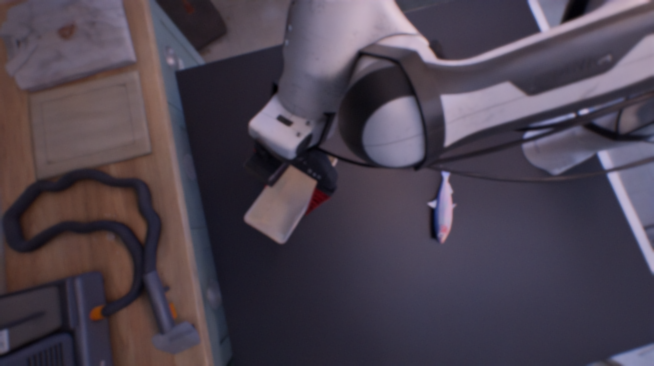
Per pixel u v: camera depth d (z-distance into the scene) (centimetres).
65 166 69.3
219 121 74.2
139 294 62.8
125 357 62.8
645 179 160.9
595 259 68.5
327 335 65.5
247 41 175.2
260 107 74.9
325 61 22.0
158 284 60.2
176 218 68.0
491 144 73.3
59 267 66.0
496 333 65.6
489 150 20.2
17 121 72.0
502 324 66.0
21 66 72.3
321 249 68.8
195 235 74.9
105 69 73.6
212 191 71.1
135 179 66.9
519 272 67.9
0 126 71.8
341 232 69.5
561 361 64.7
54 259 66.3
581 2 19.6
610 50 13.7
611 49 13.6
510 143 19.6
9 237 64.2
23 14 74.2
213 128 73.9
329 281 67.5
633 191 159.8
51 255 66.5
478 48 77.9
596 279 67.7
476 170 72.1
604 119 52.7
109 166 70.1
